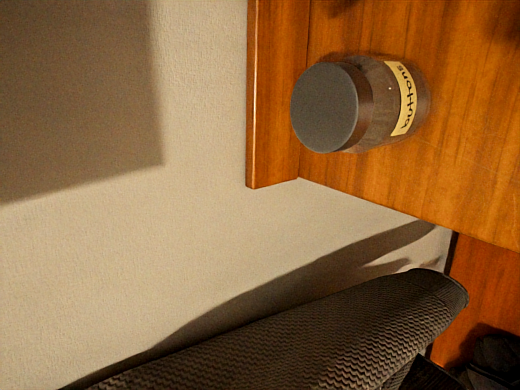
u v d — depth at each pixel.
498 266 0.596
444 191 0.240
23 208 0.221
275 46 0.287
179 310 0.320
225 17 0.270
